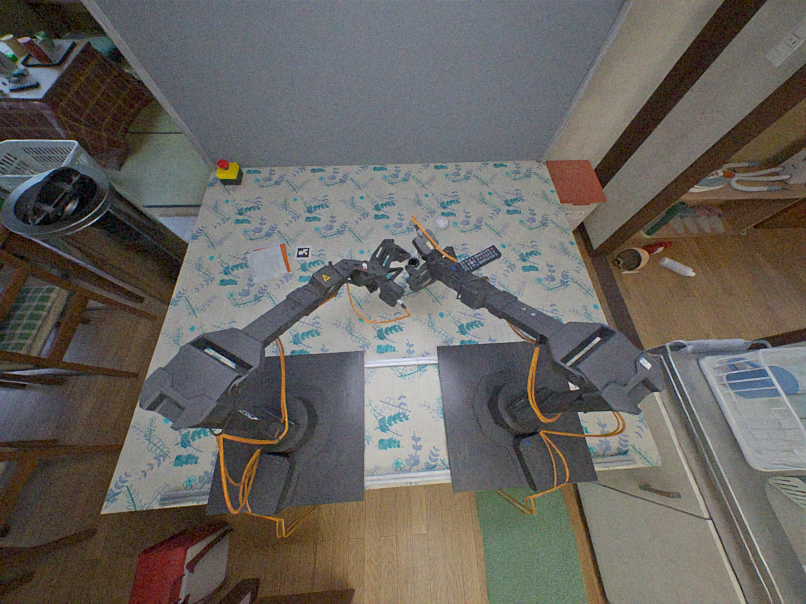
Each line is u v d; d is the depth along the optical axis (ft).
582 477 2.246
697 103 4.103
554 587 3.988
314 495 2.151
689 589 2.669
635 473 3.216
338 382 2.508
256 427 1.637
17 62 6.828
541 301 2.998
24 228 3.416
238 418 1.416
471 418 2.409
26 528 4.154
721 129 3.817
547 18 2.532
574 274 3.152
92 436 4.666
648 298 6.015
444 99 3.099
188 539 3.628
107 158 7.247
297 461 2.218
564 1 2.438
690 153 4.213
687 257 6.492
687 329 5.734
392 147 3.592
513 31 2.598
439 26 2.528
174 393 1.064
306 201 3.508
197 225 3.309
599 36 2.682
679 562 2.752
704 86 4.009
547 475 2.092
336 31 2.512
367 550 4.126
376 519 4.282
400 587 3.966
